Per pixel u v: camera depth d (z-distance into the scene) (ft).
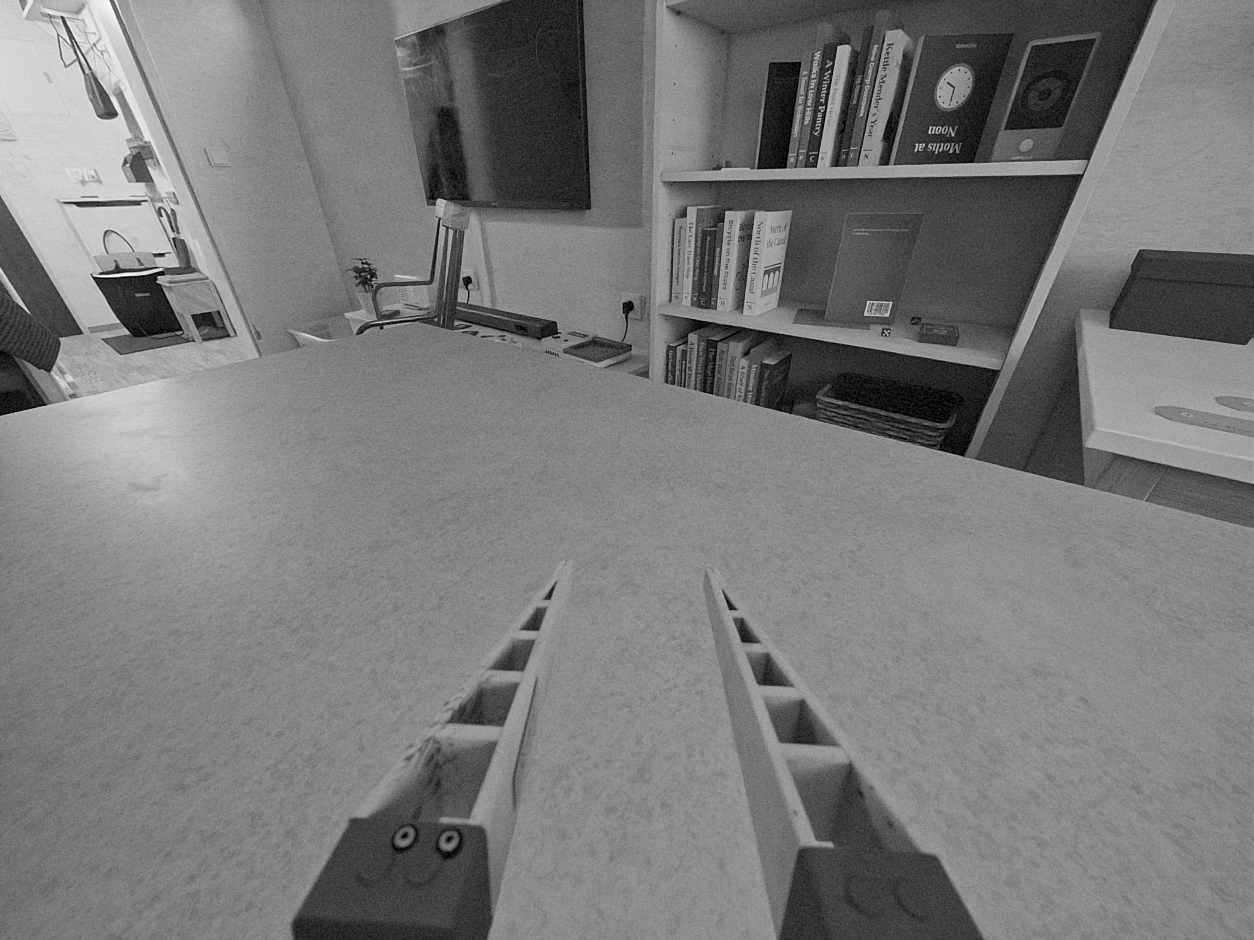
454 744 0.274
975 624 0.953
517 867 0.620
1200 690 0.825
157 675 0.871
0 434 1.746
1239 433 1.570
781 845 0.241
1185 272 2.439
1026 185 3.050
